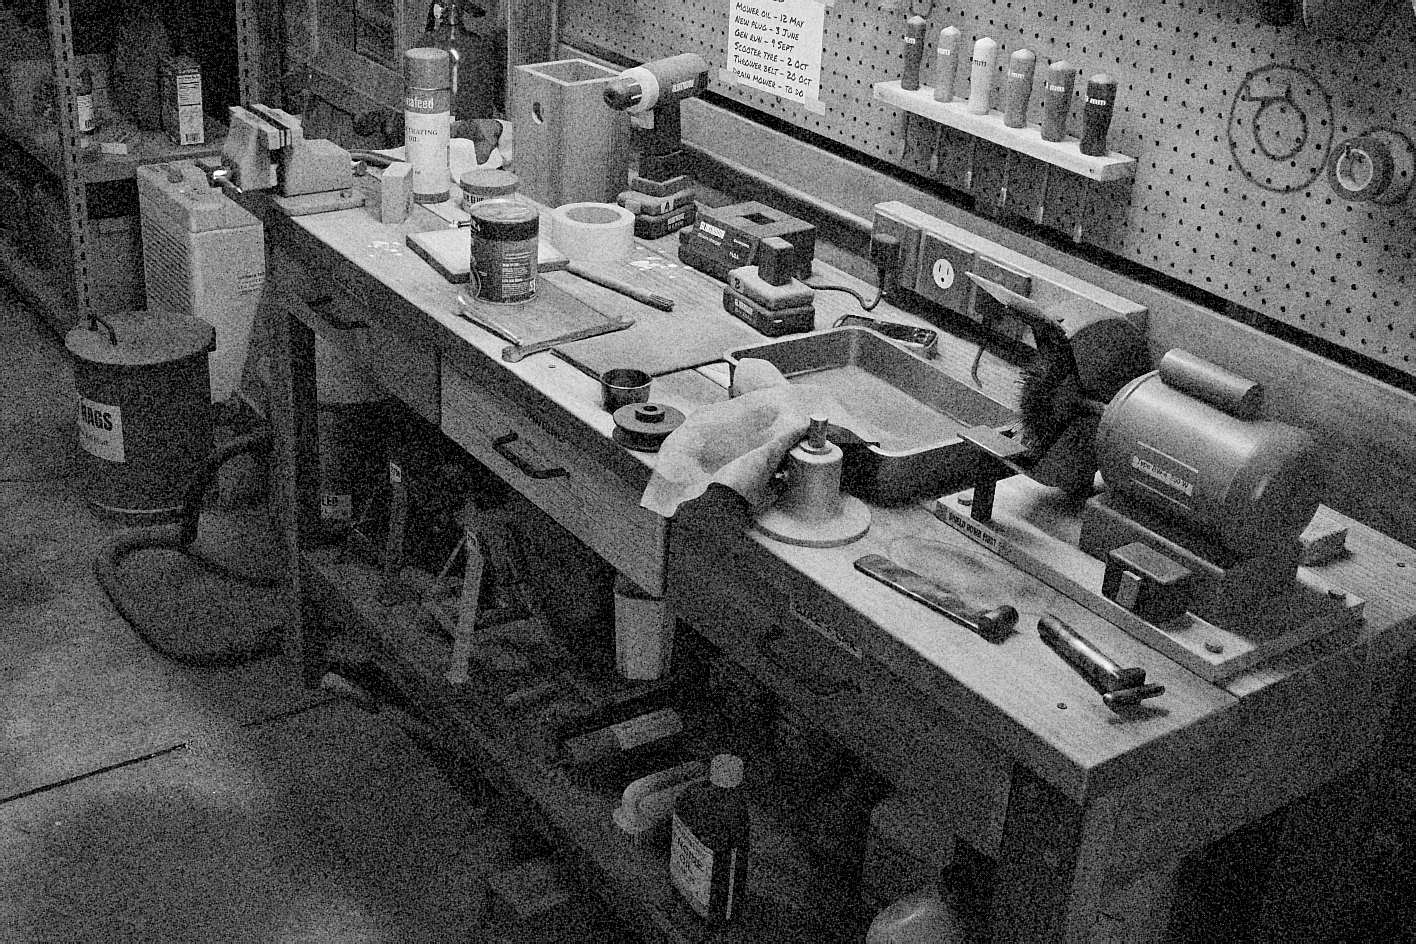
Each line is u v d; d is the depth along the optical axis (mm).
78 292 3990
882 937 1832
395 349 2381
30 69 4192
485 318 2156
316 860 2619
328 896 2549
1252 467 1525
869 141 2342
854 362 2095
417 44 3042
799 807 2360
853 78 2341
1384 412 1790
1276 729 1638
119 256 4101
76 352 3371
